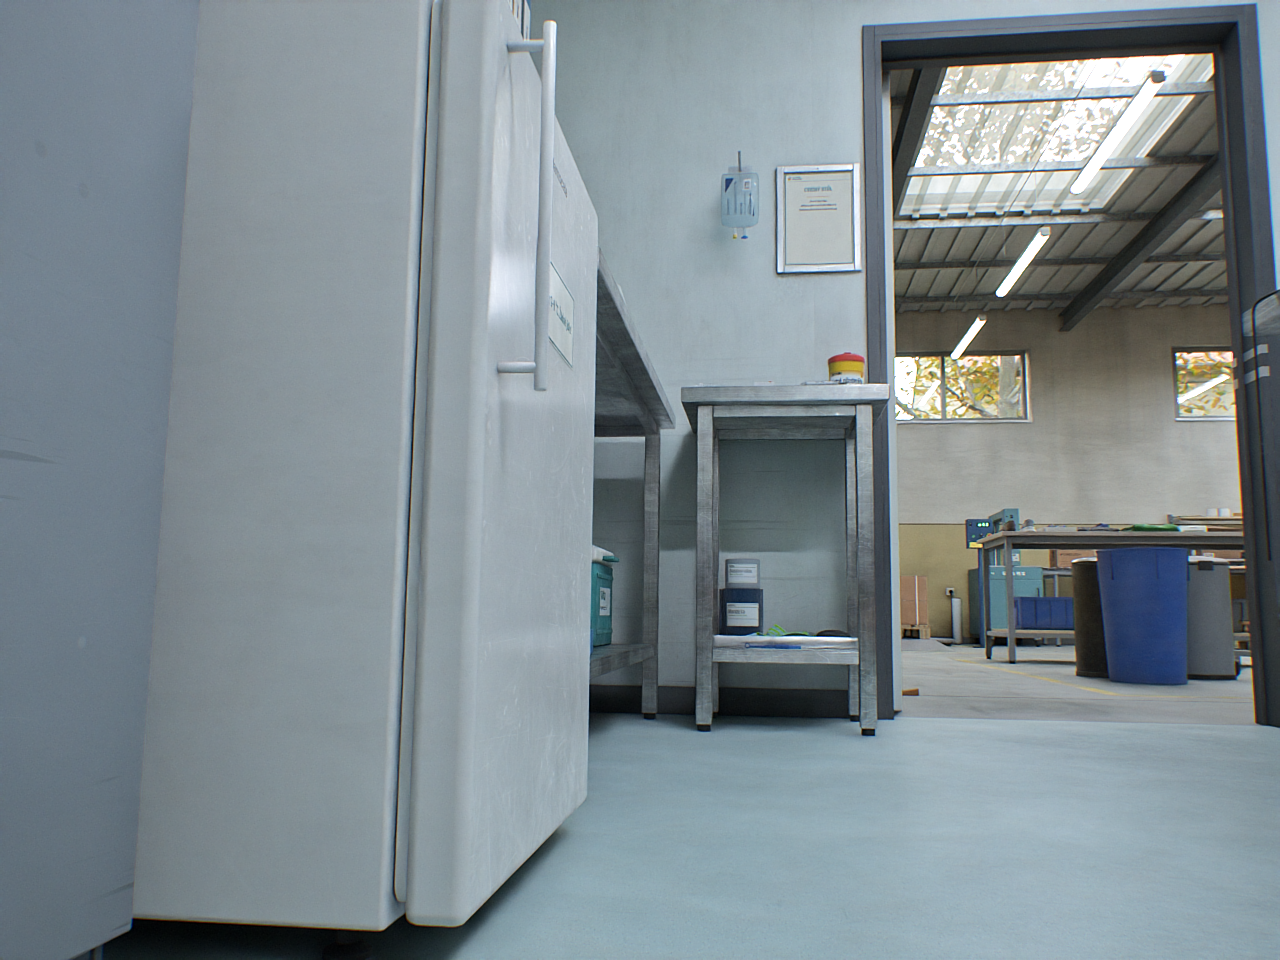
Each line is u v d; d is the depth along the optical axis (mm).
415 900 779
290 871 793
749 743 2248
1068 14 3008
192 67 769
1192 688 4297
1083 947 874
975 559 11703
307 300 855
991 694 3808
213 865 801
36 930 602
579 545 1255
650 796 1576
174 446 852
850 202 3019
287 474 837
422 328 852
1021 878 1105
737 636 2549
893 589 3019
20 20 591
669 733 2419
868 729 2418
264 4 897
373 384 838
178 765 815
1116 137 6245
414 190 857
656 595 2772
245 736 812
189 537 840
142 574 705
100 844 660
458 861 780
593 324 1362
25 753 593
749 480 2953
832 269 2993
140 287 704
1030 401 11909
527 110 985
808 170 3042
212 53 897
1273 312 1579
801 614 2885
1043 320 11967
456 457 821
